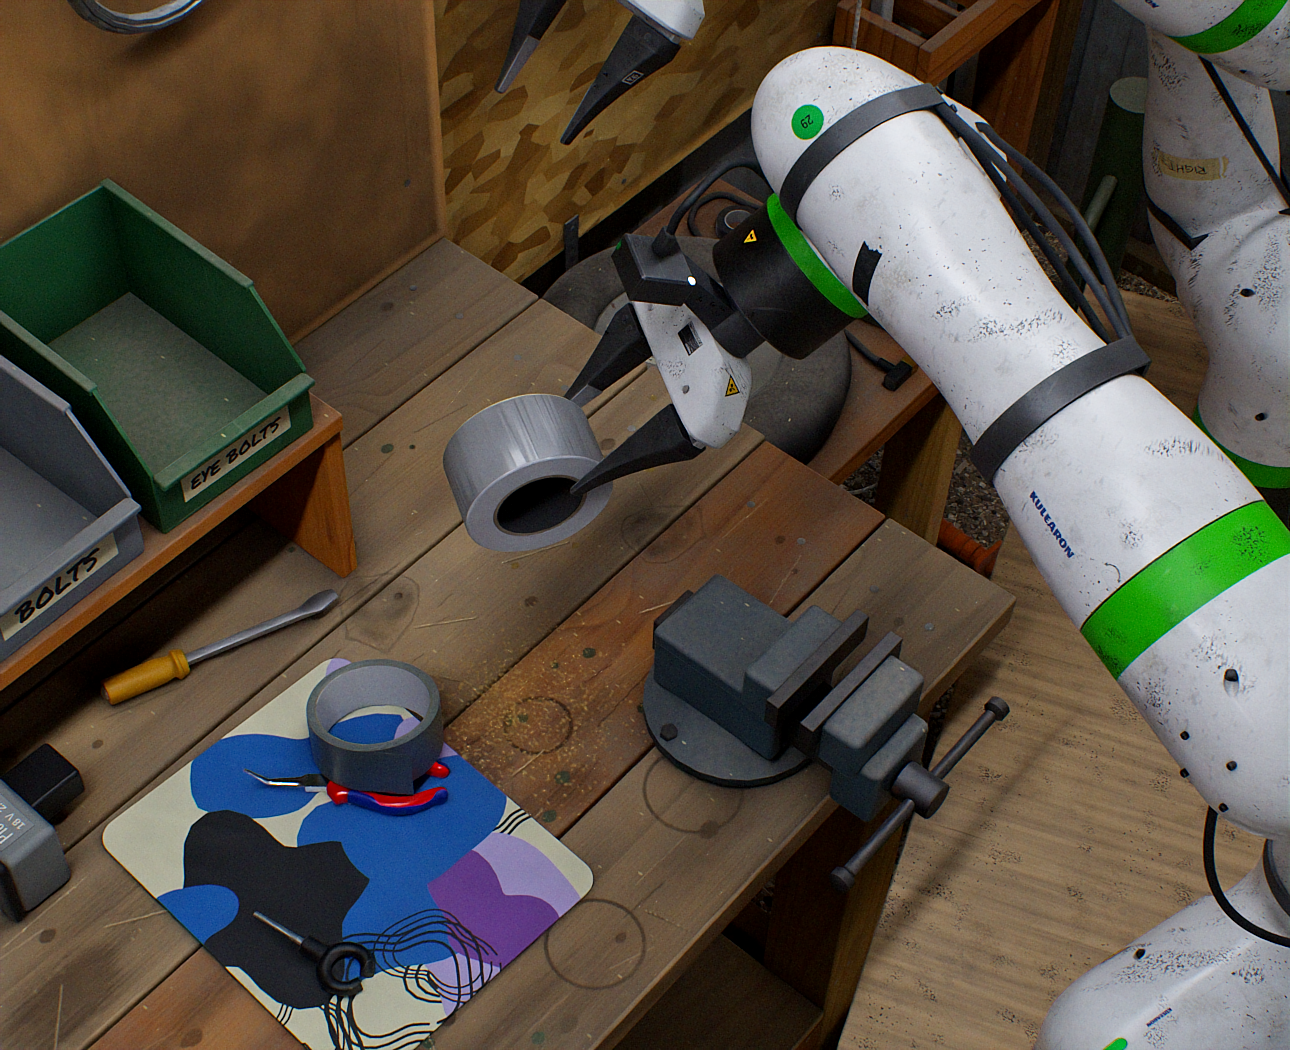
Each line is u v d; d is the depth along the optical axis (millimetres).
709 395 1381
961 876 1715
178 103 1637
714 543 1797
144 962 1524
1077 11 3080
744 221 1379
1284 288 1822
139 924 1544
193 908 1550
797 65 1197
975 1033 1624
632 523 1809
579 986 1520
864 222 1171
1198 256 1894
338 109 1798
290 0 1676
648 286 1320
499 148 2277
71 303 1641
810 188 1192
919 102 1192
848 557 1802
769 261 1344
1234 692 1057
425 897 1561
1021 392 1128
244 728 1655
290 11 1683
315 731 1585
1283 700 1045
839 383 2348
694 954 1566
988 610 1758
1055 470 1110
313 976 1517
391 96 1848
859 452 2388
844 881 1506
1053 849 1734
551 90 2298
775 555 1790
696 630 1612
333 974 1518
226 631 1721
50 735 1650
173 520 1525
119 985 1512
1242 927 1304
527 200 2380
